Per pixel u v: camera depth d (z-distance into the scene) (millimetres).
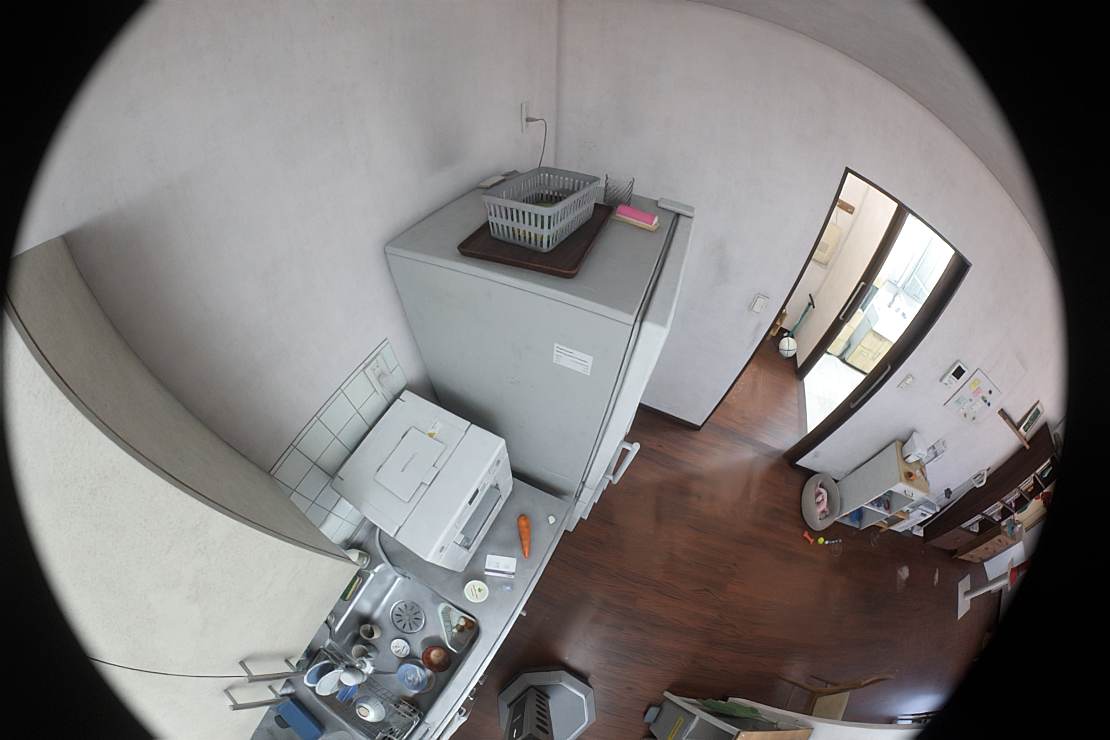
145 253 226
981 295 458
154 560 123
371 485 758
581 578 1649
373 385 878
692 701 980
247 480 398
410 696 754
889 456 1274
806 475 1943
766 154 905
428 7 429
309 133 418
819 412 2313
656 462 2128
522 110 975
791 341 2613
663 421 2338
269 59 250
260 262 453
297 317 581
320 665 634
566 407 822
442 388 1111
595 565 1698
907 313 2033
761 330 1477
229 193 335
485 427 1175
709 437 2233
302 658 640
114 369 152
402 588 1067
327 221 560
